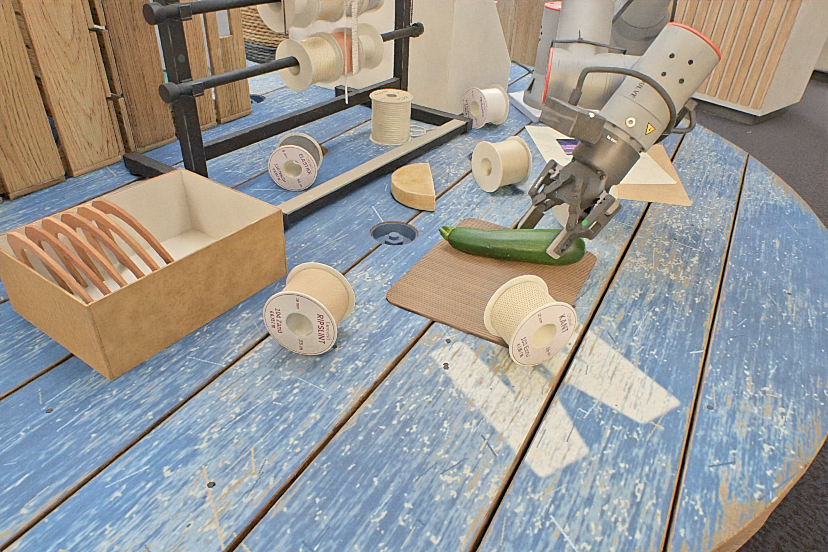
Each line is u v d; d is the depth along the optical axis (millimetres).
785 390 628
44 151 918
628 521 487
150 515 472
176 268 611
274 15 899
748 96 3663
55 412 556
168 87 781
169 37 782
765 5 3432
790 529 1340
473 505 494
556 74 809
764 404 609
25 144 890
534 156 1148
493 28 1328
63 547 447
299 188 968
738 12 3556
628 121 716
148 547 450
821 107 4163
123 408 564
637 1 1127
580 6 822
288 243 832
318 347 627
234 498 489
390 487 505
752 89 3633
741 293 779
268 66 912
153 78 1040
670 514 527
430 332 682
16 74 847
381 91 1160
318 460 525
